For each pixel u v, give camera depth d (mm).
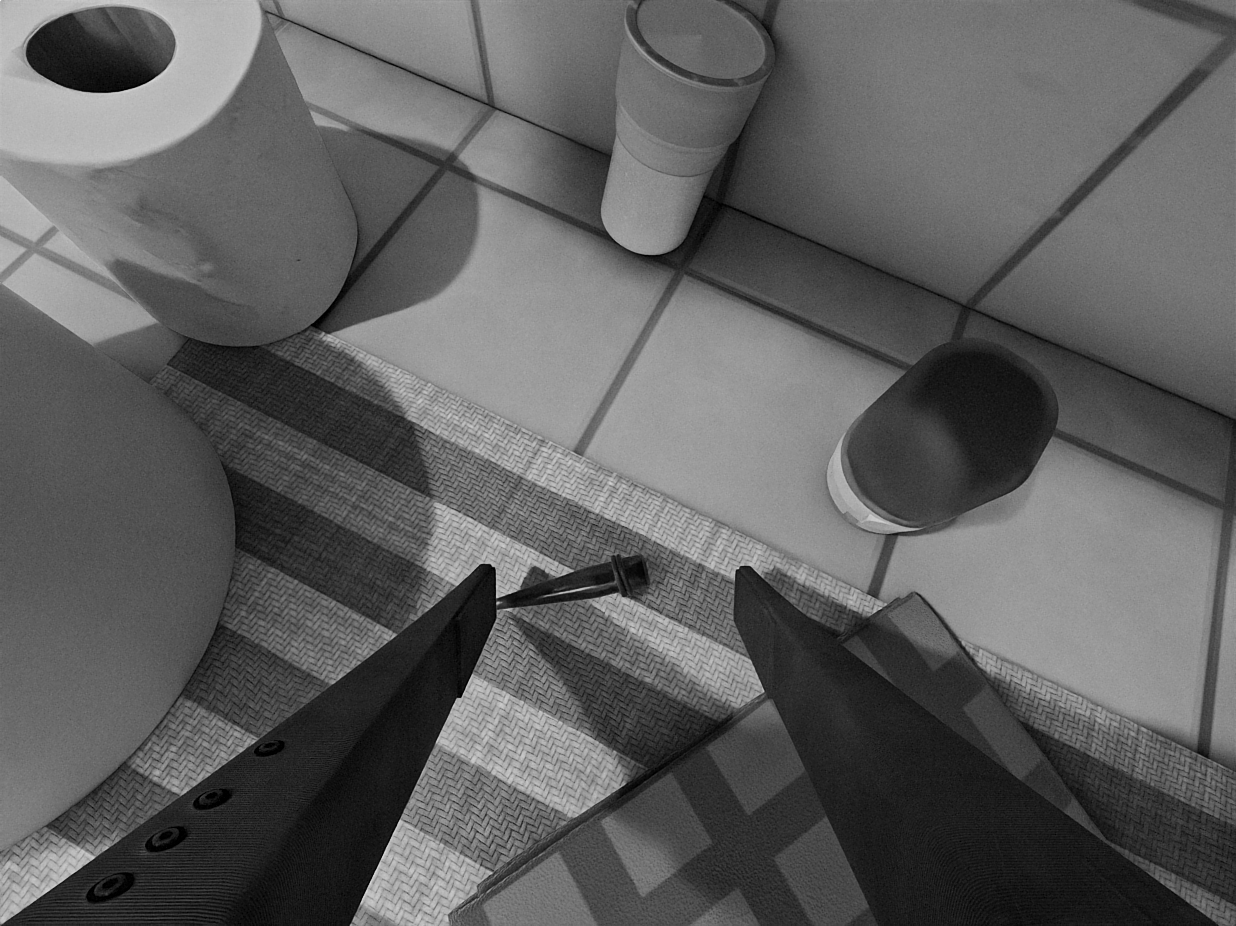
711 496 207
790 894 158
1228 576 209
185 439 180
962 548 206
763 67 173
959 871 64
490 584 164
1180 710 191
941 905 66
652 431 215
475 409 211
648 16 172
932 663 178
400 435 206
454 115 263
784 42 187
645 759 175
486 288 232
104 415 145
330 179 209
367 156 251
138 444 154
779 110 207
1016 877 62
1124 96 160
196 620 170
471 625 143
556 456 206
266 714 173
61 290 220
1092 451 223
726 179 241
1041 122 174
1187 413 232
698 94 168
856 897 159
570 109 246
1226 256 183
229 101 154
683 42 171
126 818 162
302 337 217
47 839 159
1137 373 232
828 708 101
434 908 159
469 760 172
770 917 156
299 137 185
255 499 195
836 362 230
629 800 160
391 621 184
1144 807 179
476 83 257
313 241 201
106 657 142
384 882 160
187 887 59
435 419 209
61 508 125
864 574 201
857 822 88
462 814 167
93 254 176
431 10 236
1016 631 197
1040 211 196
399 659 110
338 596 186
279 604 184
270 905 61
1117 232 191
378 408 209
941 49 170
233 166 161
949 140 190
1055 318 228
